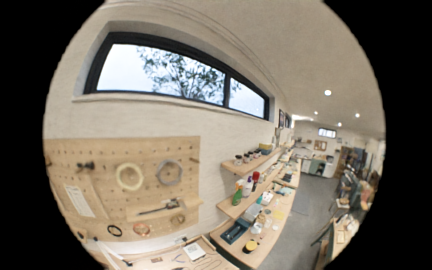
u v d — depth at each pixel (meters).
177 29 0.275
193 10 0.233
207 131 0.495
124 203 0.219
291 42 0.345
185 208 0.314
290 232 0.905
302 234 0.702
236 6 0.201
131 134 0.271
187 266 0.250
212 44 0.421
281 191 1.315
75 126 0.093
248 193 0.688
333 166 2.321
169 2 0.136
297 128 4.178
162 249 0.328
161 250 0.315
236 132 0.653
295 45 0.352
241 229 0.653
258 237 0.567
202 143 0.484
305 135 3.816
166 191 0.349
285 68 0.703
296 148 4.221
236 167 0.529
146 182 0.292
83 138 0.120
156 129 0.334
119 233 0.154
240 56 0.592
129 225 0.210
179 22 0.262
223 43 0.469
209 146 0.516
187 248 0.402
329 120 1.940
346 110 0.691
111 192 0.187
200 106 0.428
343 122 1.359
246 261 0.313
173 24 0.250
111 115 0.209
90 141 0.140
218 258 0.359
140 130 0.293
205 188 0.540
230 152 0.640
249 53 0.629
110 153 0.199
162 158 0.331
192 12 0.247
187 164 0.406
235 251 0.442
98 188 0.148
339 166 1.985
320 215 0.878
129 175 0.247
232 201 0.623
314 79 0.624
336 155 2.248
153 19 0.176
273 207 0.982
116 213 0.182
